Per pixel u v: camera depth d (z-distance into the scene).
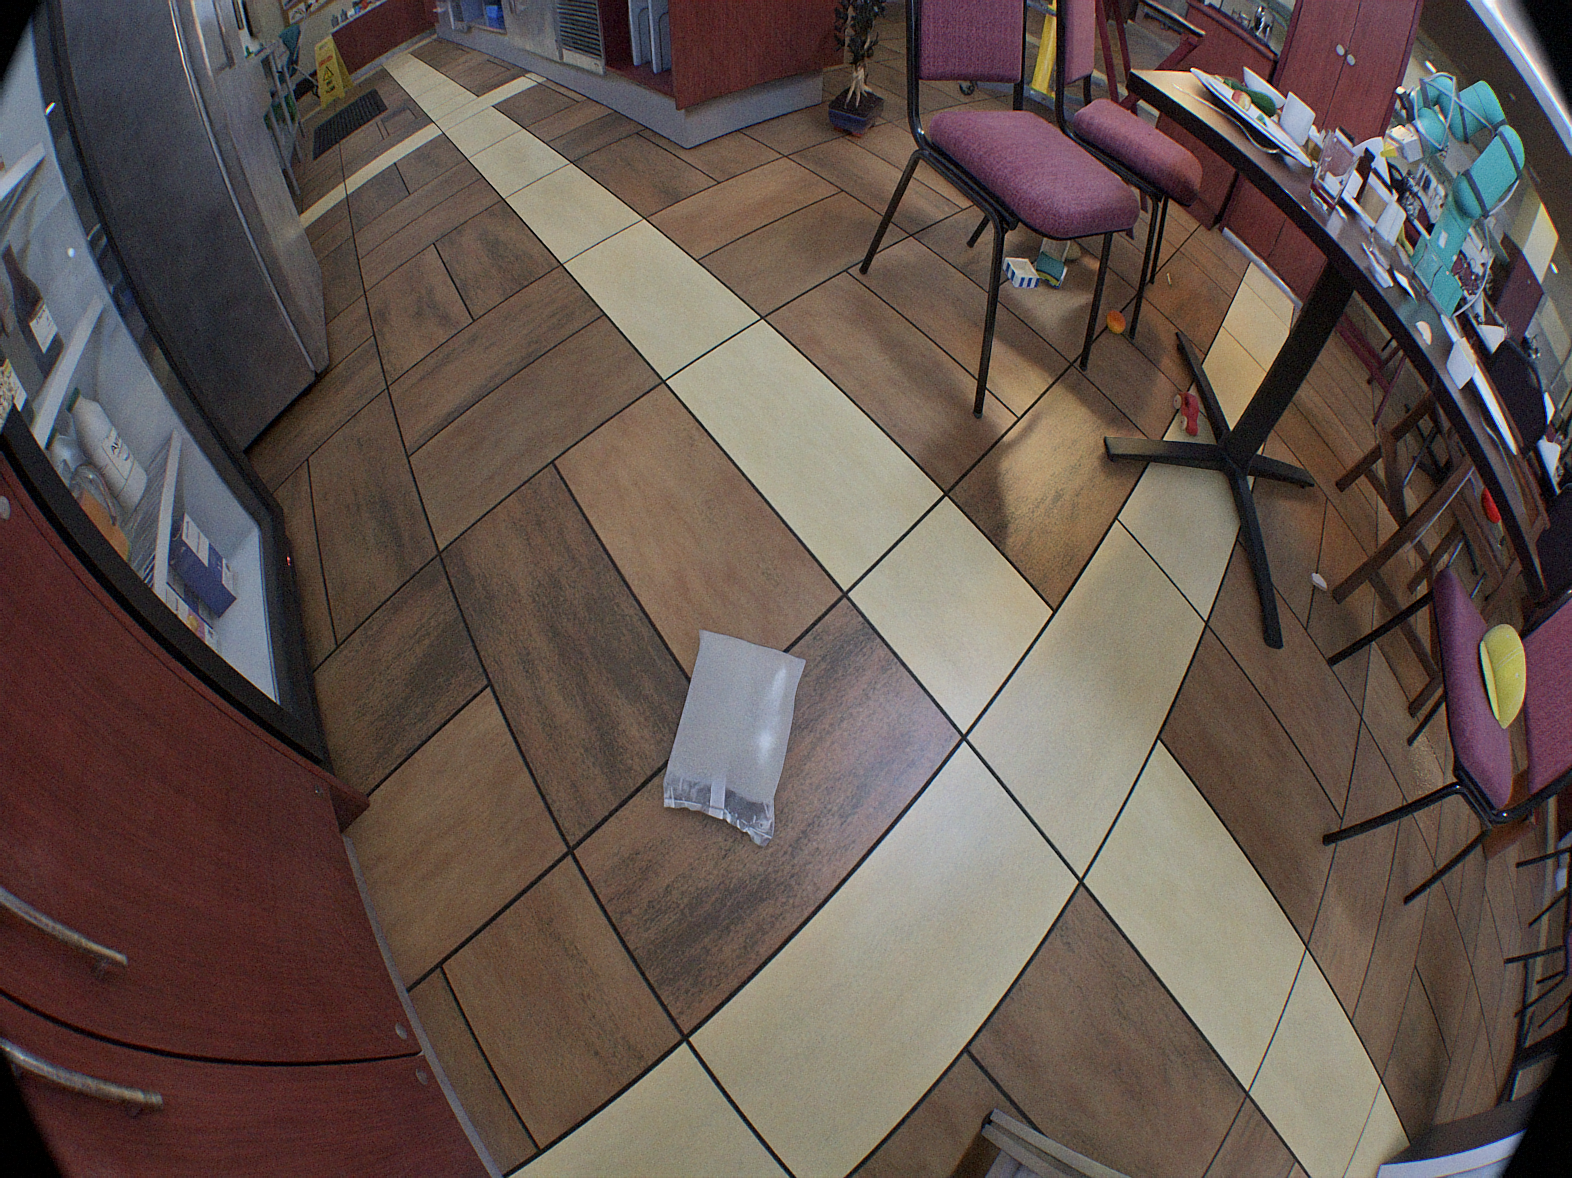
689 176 1.732
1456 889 0.562
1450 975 0.443
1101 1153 0.558
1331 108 1.114
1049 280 1.488
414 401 1.239
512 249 1.546
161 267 0.650
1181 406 1.277
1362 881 0.683
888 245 1.543
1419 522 0.722
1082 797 0.845
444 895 0.742
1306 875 0.723
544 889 0.766
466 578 1.009
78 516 0.230
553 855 0.792
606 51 1.800
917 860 0.808
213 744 0.411
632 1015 0.690
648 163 1.792
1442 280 0.441
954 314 1.401
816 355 1.300
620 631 0.971
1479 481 0.613
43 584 0.149
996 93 2.406
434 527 1.063
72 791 0.140
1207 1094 0.567
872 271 1.473
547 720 0.892
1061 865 0.794
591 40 1.810
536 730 0.883
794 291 1.416
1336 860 0.723
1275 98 0.769
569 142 1.935
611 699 0.915
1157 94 0.519
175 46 0.367
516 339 1.332
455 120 2.265
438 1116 0.453
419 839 0.778
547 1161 0.565
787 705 0.893
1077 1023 0.672
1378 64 0.755
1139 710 0.914
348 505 1.088
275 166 1.098
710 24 1.506
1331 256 0.409
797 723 0.907
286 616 0.782
